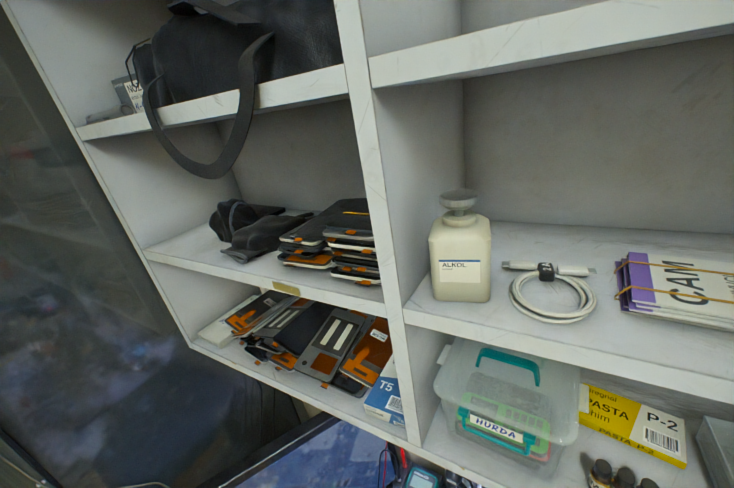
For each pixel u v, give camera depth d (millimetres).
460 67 184
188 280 640
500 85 376
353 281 356
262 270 416
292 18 263
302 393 500
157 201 577
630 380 438
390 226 262
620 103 330
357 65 213
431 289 320
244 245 457
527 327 252
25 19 418
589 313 251
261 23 267
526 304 264
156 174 571
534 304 276
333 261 355
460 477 701
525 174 407
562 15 153
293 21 264
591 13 147
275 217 501
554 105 359
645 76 312
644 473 338
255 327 601
